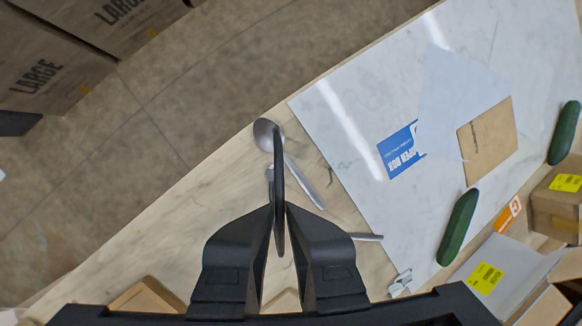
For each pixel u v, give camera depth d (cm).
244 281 5.8
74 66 71.0
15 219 90.4
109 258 25.7
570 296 108.2
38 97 69.3
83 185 95.7
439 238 36.1
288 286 31.9
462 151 32.9
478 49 30.6
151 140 99.4
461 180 34.6
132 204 102.9
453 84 30.7
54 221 95.3
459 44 29.7
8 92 58.6
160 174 103.4
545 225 40.2
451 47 29.5
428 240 35.6
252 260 6.7
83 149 92.7
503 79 32.6
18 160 86.1
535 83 34.5
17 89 60.3
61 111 84.4
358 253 33.1
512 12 30.7
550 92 36.3
